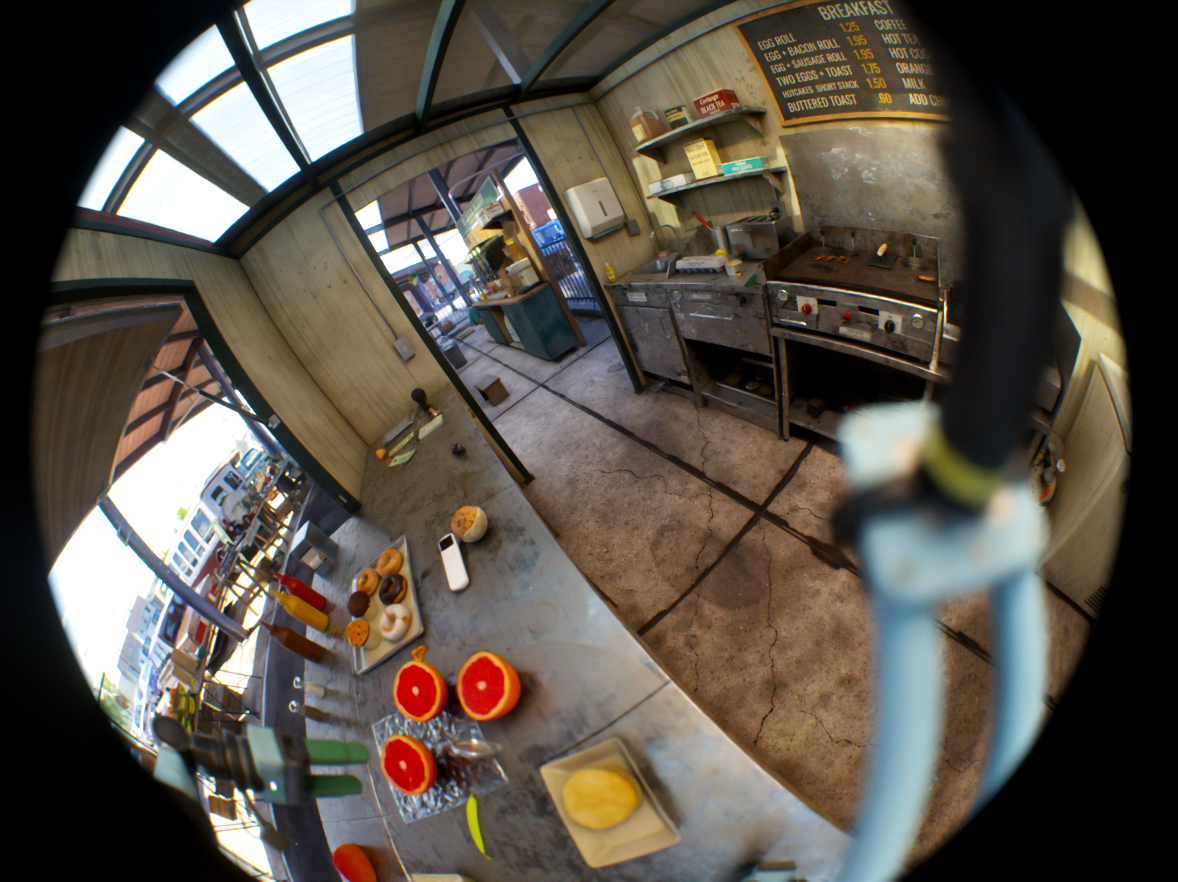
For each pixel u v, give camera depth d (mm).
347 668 492
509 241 3279
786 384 1317
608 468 2028
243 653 1924
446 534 732
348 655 524
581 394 2882
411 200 7620
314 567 801
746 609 1049
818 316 939
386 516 928
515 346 4655
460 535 636
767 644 901
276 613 2319
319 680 476
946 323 531
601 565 1520
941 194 413
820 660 742
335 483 992
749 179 1187
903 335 658
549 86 1198
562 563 540
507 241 3320
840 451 1322
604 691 340
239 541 2616
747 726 695
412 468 1103
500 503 737
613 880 99
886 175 589
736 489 1497
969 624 397
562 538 1756
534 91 1233
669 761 233
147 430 2587
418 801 227
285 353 1110
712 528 1405
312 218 1003
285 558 3282
